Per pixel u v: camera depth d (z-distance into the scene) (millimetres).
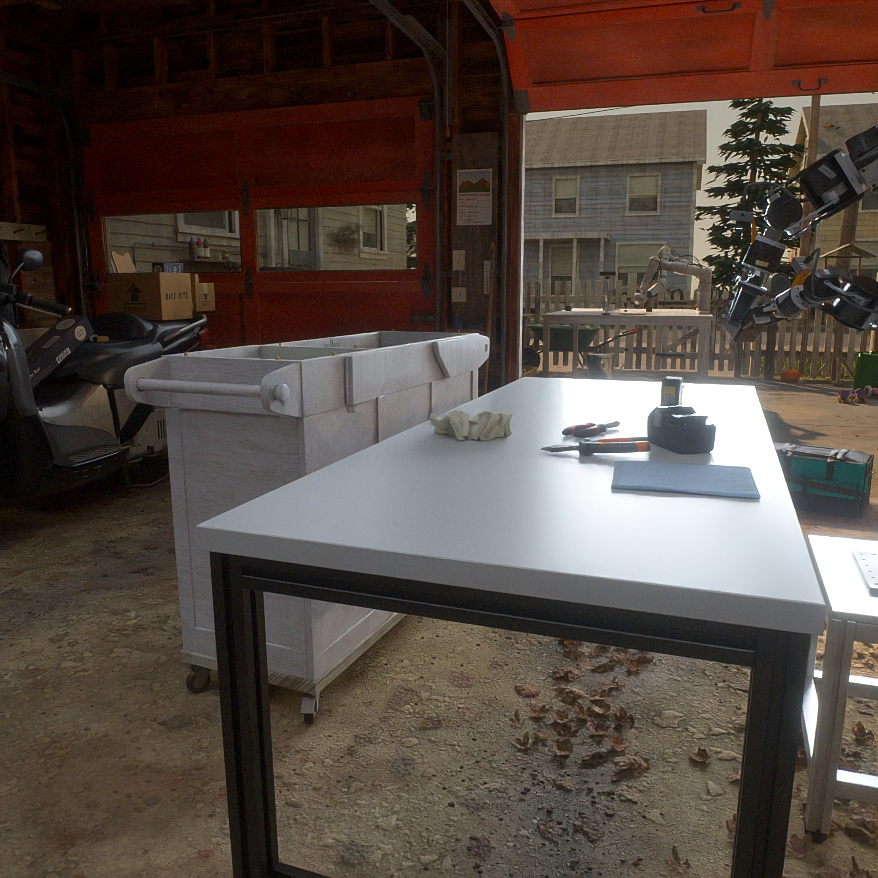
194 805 1525
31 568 2826
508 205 4282
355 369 1808
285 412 1595
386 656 2158
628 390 2185
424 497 1074
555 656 2157
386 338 2739
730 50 3661
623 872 1348
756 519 967
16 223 4864
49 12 4981
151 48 4942
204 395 1755
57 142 5172
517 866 1367
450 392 2434
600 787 1585
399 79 4401
